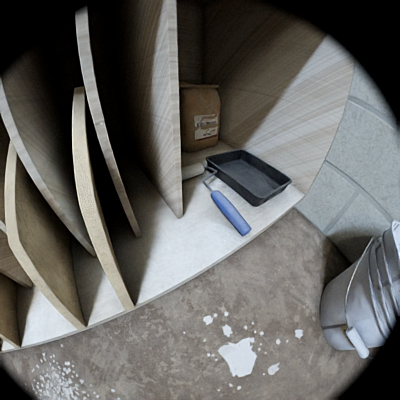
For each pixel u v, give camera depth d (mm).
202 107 406
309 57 150
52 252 162
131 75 207
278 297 277
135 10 80
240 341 227
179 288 306
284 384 147
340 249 328
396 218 136
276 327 235
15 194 92
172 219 313
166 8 57
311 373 145
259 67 278
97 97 106
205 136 490
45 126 146
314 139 274
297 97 250
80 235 204
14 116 65
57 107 215
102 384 159
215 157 422
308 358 172
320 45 103
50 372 143
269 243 372
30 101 93
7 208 85
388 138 103
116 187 191
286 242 371
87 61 74
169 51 101
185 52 370
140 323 255
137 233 274
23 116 82
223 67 374
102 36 209
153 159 296
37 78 101
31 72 78
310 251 345
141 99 218
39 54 83
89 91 97
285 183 334
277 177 384
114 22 141
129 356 209
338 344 151
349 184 253
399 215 126
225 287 304
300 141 313
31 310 167
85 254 257
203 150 530
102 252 140
